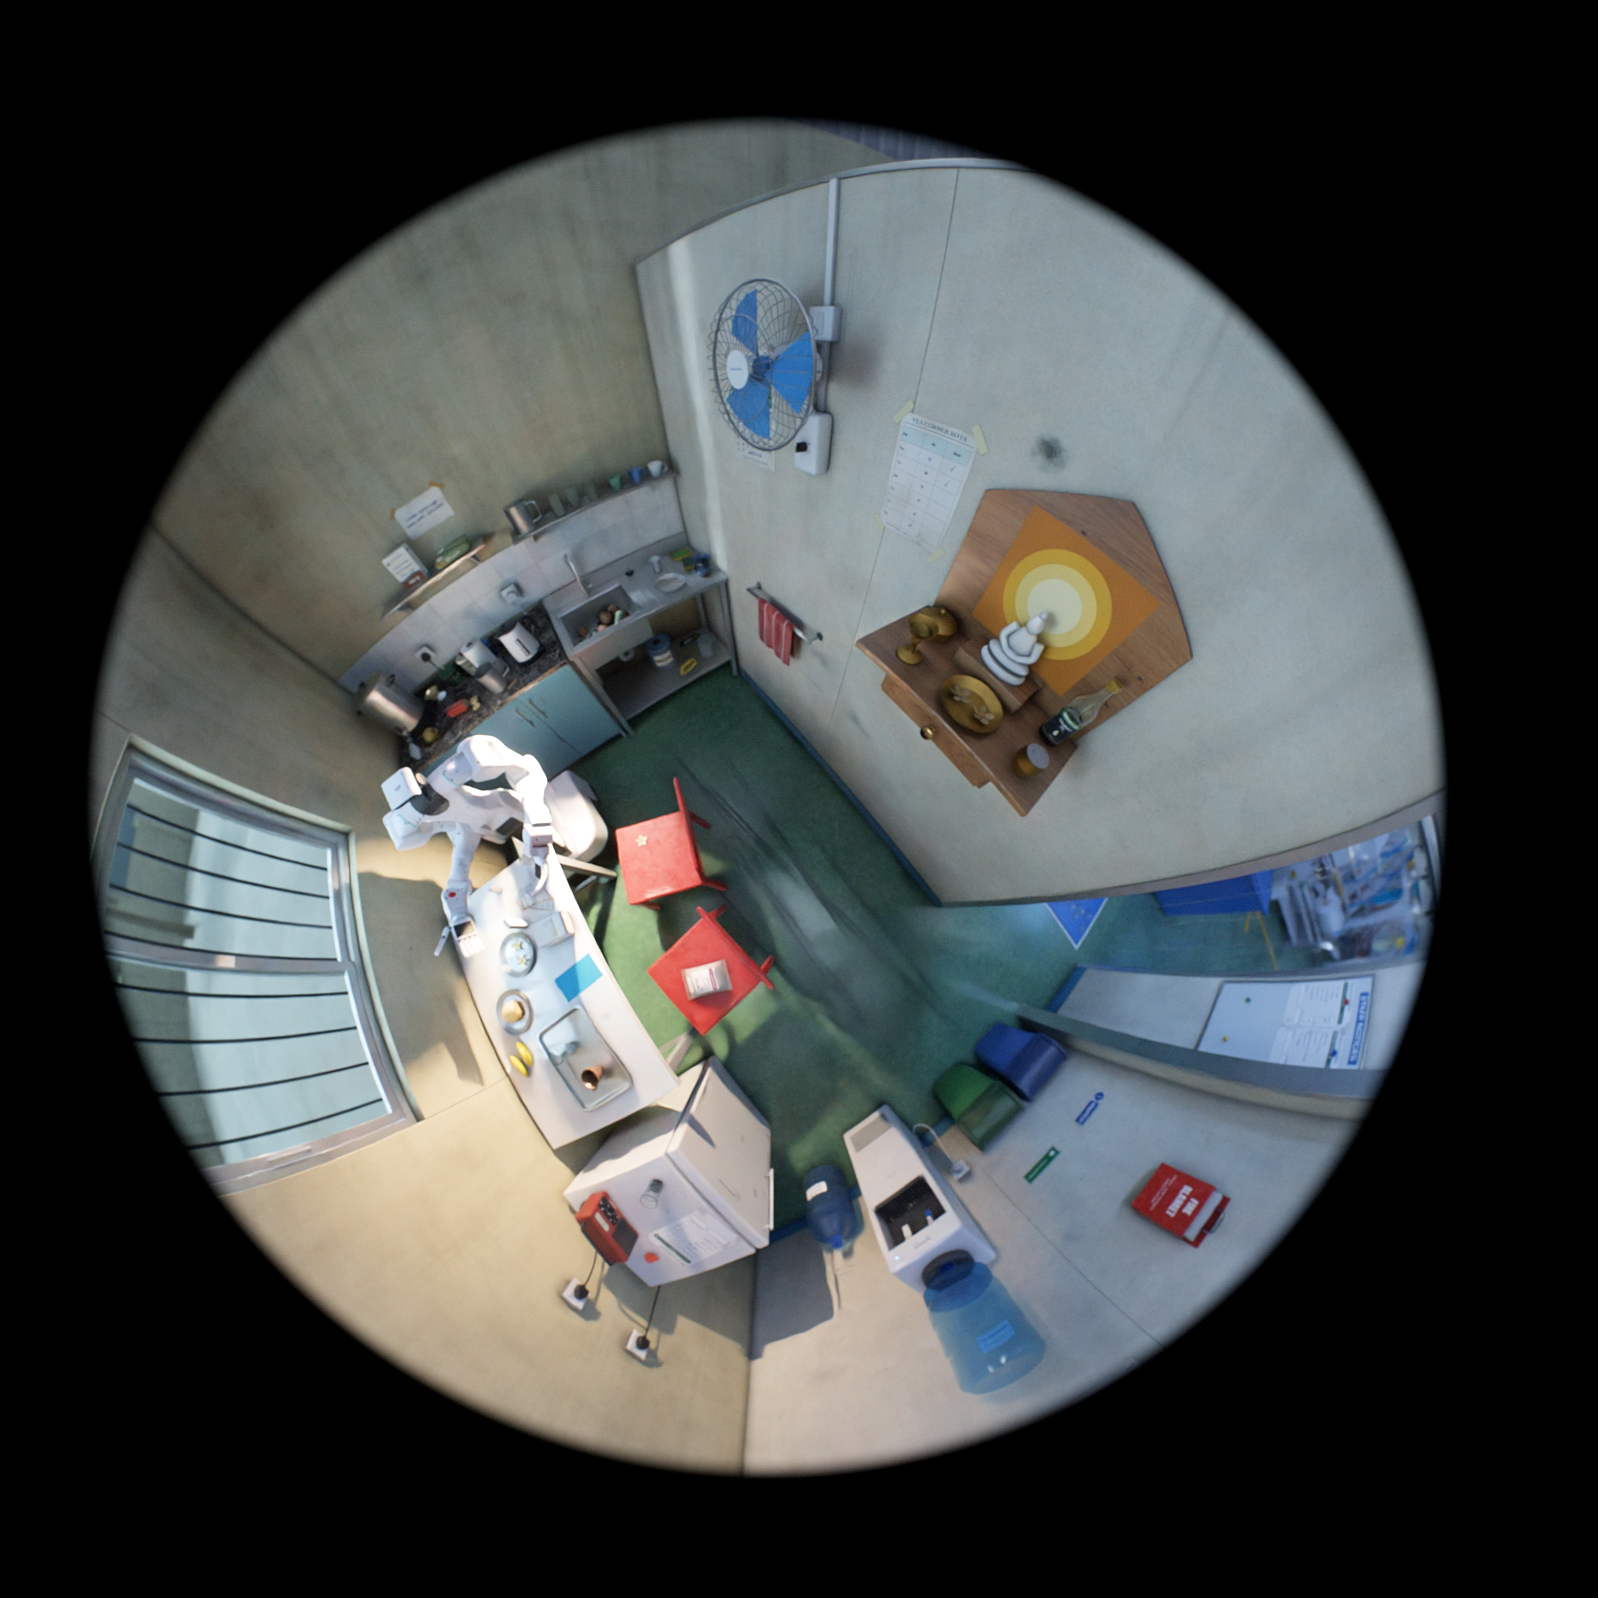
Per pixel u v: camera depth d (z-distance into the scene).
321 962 0.486
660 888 1.445
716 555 1.579
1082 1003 1.333
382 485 0.537
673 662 2.219
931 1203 0.719
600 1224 0.520
